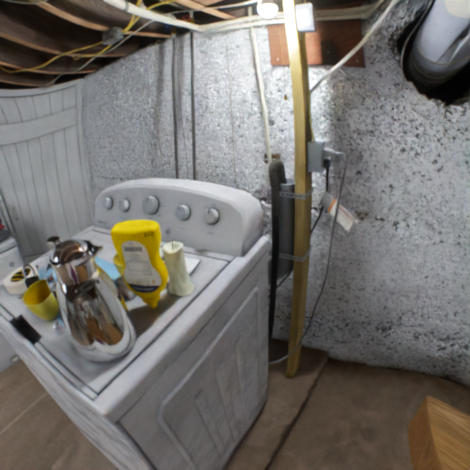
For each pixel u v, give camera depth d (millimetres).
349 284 1321
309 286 1443
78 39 1095
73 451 949
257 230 836
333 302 1402
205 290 646
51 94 1676
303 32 753
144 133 1586
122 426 363
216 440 729
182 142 1478
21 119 1673
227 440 841
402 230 1091
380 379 1315
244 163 1351
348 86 969
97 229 1008
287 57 1012
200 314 575
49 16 988
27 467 986
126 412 374
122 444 422
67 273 375
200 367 599
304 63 811
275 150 1247
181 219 834
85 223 2199
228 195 814
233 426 853
